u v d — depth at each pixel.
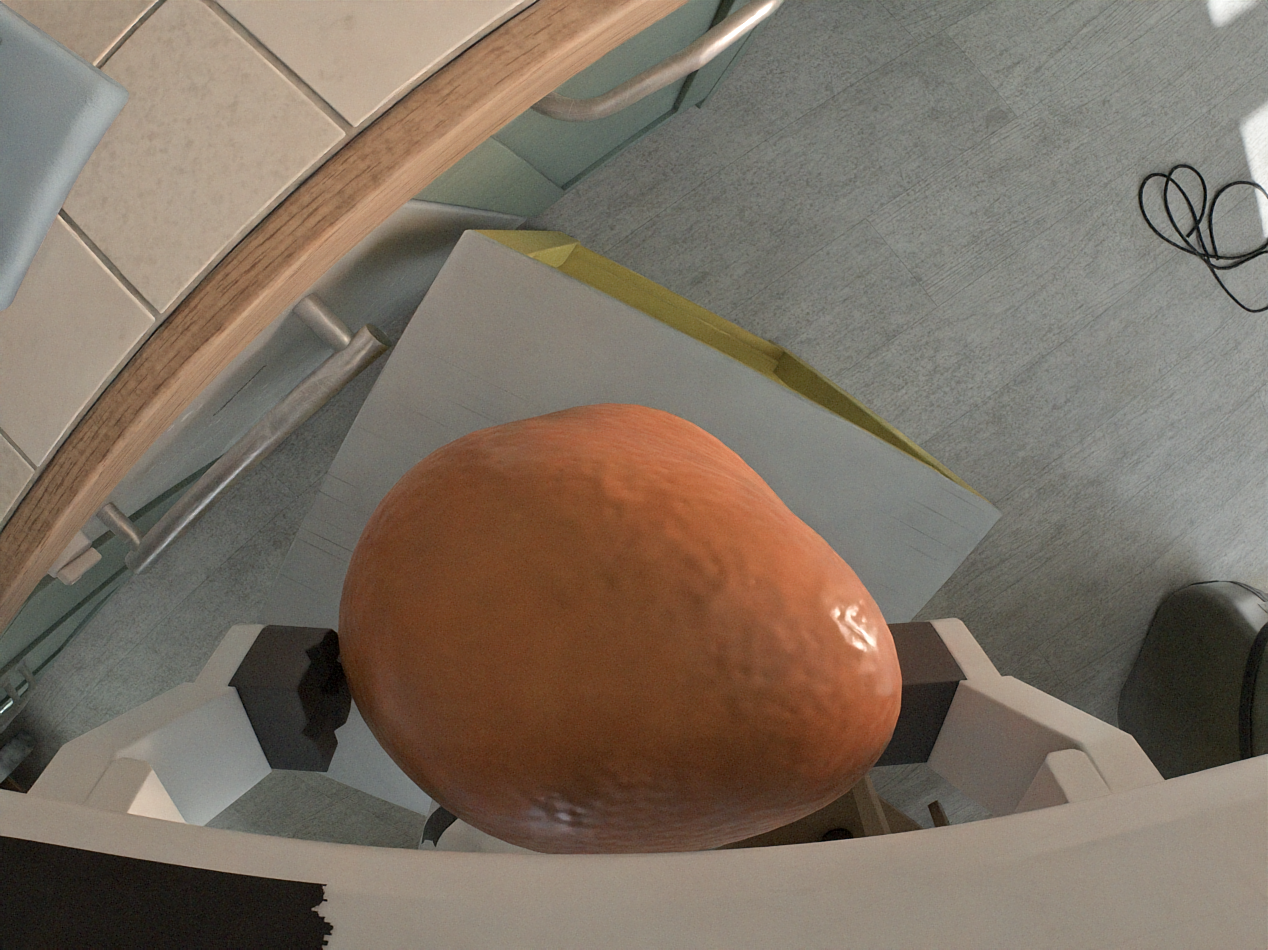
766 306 1.121
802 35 0.961
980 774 0.087
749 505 0.082
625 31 0.228
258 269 0.232
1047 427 1.195
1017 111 0.994
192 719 0.080
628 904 0.050
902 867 0.053
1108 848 0.051
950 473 0.531
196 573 1.287
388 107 0.215
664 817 0.080
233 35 0.200
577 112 0.280
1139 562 1.302
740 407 0.443
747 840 1.360
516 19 0.204
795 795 0.079
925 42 0.957
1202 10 0.900
